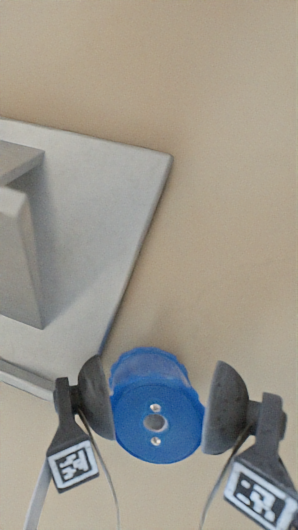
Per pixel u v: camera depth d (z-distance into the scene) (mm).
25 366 217
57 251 201
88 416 160
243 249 180
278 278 176
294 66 163
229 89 172
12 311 194
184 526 208
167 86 181
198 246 186
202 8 172
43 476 140
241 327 185
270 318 180
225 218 180
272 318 180
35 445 232
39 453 232
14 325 216
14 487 241
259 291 180
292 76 164
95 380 157
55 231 200
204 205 183
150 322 199
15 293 155
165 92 181
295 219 171
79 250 197
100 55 189
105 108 191
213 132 177
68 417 152
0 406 236
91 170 190
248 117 172
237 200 178
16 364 219
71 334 205
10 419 235
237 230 179
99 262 195
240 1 167
